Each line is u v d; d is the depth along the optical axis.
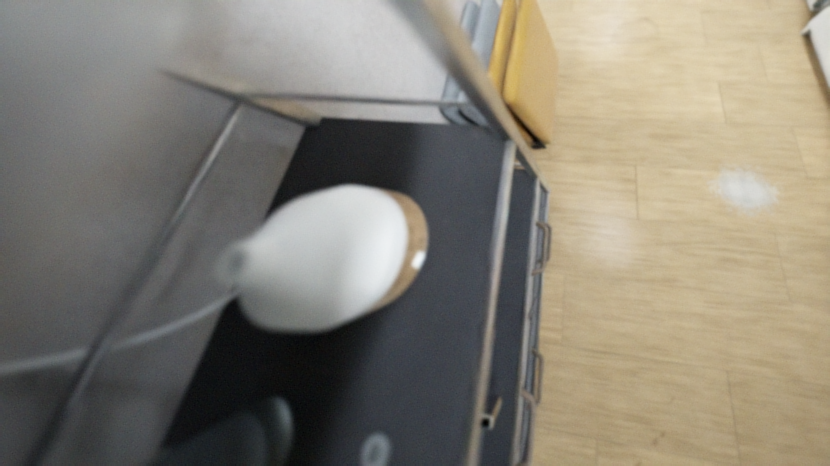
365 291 0.213
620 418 0.749
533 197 0.598
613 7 1.336
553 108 1.087
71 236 0.207
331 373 0.256
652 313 0.836
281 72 0.350
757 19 1.228
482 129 0.343
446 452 0.227
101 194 0.219
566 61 1.236
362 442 0.235
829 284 0.823
